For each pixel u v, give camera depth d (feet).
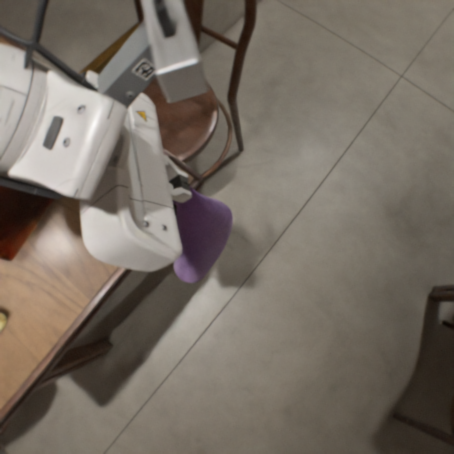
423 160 4.494
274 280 4.013
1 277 1.551
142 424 3.541
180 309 3.901
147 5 0.568
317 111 4.653
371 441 3.531
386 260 4.102
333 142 4.524
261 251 4.103
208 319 3.878
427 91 4.821
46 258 1.582
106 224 0.712
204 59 4.862
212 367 3.733
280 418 3.592
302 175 4.380
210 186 4.312
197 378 3.696
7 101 0.519
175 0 0.561
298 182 4.352
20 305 1.518
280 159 4.434
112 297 3.916
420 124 4.653
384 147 4.529
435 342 3.837
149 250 0.756
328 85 4.784
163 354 3.758
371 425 3.578
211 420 3.573
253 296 3.959
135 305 3.899
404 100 4.759
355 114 4.660
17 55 0.552
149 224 0.802
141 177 0.856
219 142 4.482
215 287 3.978
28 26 3.495
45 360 1.454
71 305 1.526
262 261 4.071
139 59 0.560
